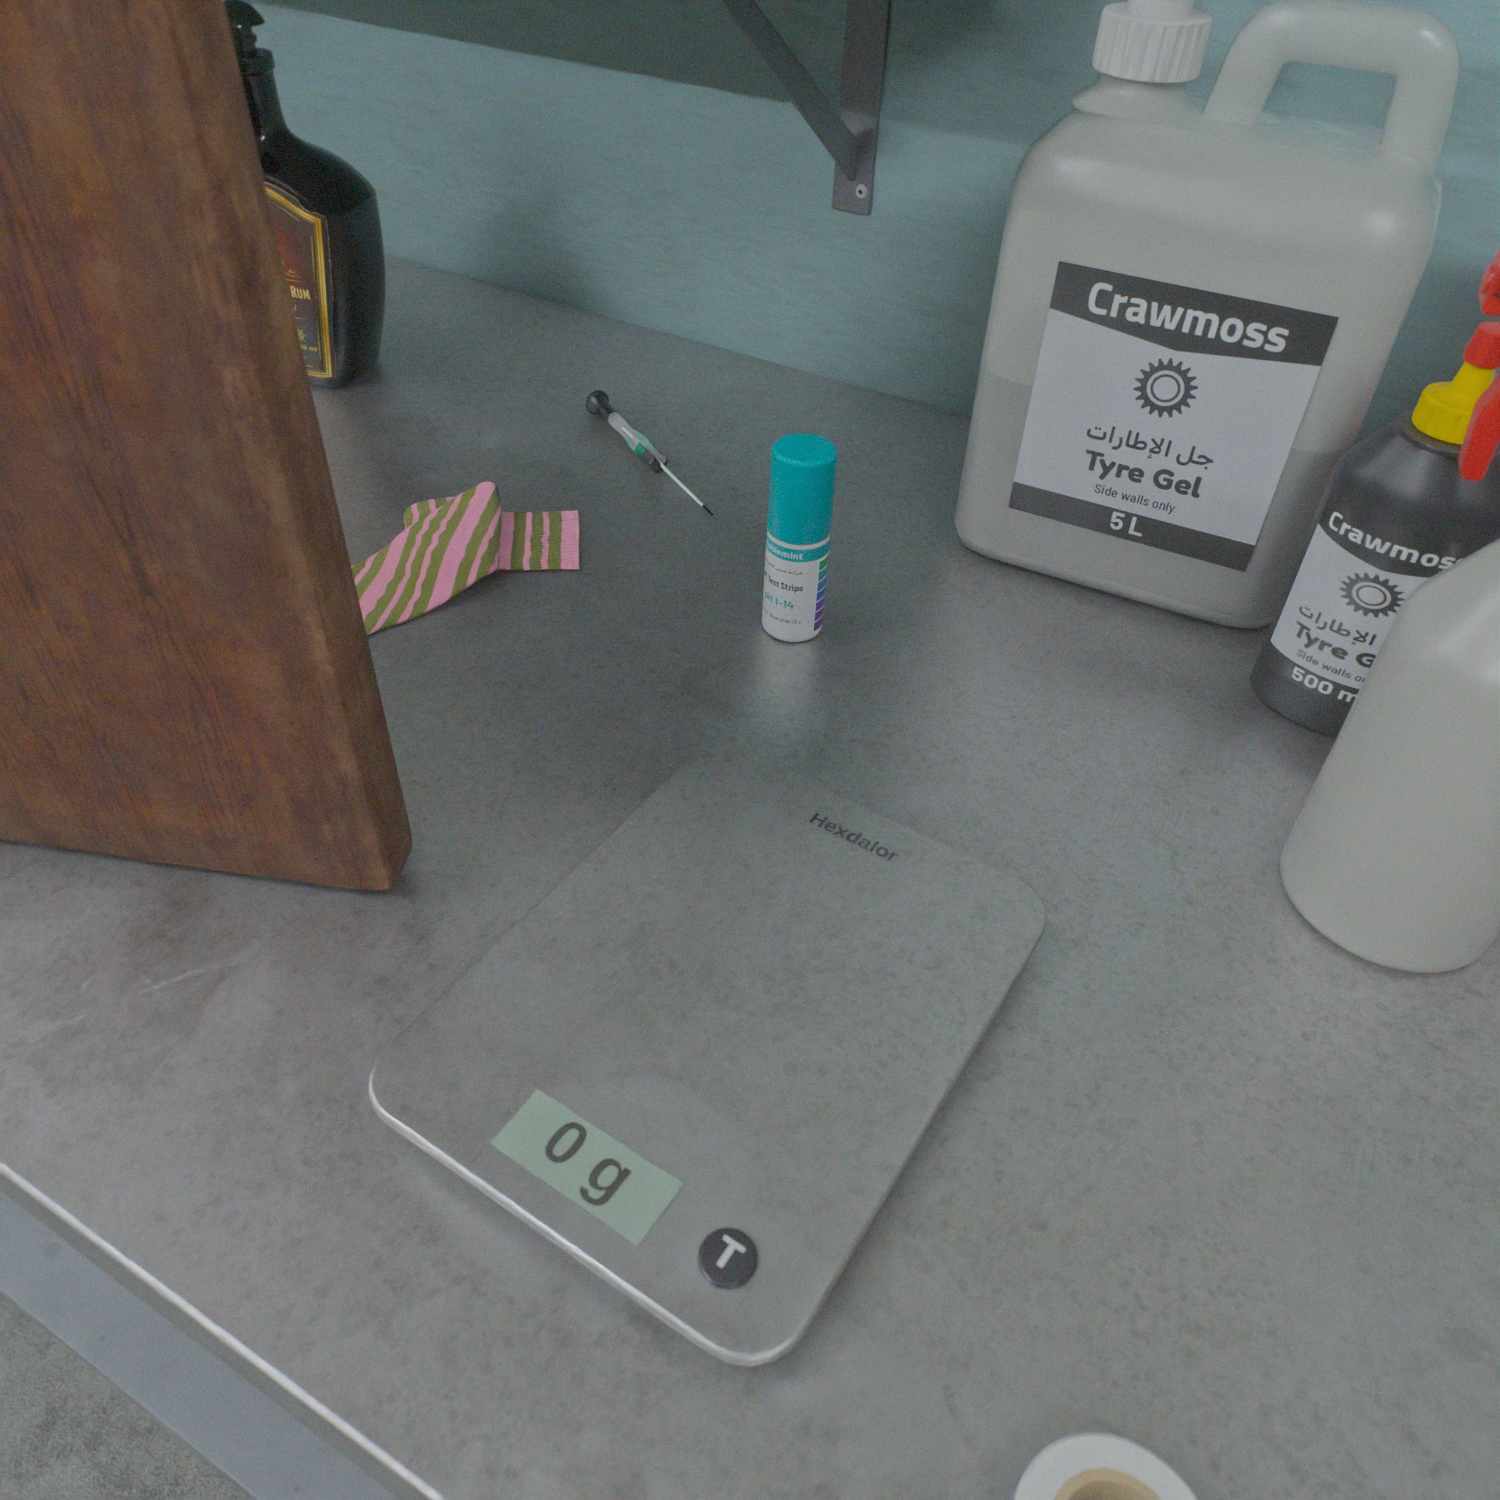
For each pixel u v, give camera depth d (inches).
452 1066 15.80
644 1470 12.91
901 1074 15.97
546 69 33.67
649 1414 13.33
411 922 18.51
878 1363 13.84
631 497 28.61
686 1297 13.63
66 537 14.74
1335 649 21.63
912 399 33.71
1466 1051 17.44
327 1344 13.76
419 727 21.99
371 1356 13.68
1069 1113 16.41
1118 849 20.30
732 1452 13.07
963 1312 14.31
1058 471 24.66
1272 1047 17.36
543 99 34.27
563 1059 15.94
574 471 29.46
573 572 26.07
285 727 16.39
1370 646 21.24
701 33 30.81
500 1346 13.82
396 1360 13.66
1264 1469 13.15
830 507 22.65
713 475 29.57
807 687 23.32
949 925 17.96
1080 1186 15.60
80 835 18.73
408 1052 15.93
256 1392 39.96
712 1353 13.28
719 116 31.84
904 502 28.92
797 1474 12.94
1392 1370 14.00
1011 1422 13.41
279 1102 16.08
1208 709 23.28
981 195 29.53
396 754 21.41
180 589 15.02
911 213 30.69
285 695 15.99
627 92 32.81
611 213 35.28
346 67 37.18
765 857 18.88
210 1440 38.82
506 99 34.90
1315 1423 13.53
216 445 13.52
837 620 25.08
